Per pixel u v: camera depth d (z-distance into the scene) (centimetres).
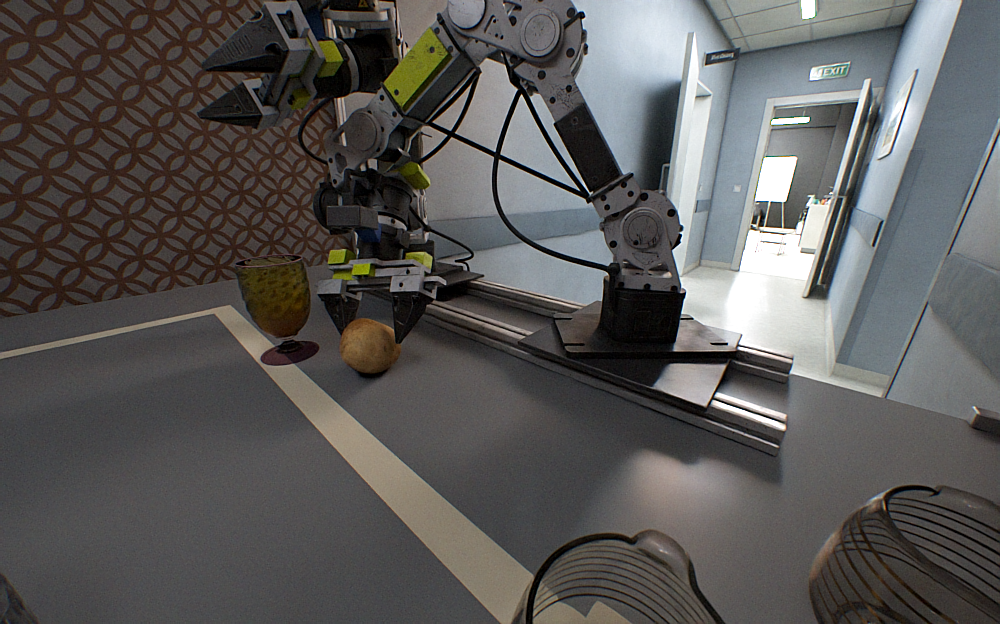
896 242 178.1
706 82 355.2
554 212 199.2
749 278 445.2
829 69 369.7
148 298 72.5
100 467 28.7
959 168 157.9
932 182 164.6
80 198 65.1
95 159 65.4
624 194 37.9
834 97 373.1
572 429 34.5
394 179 46.7
